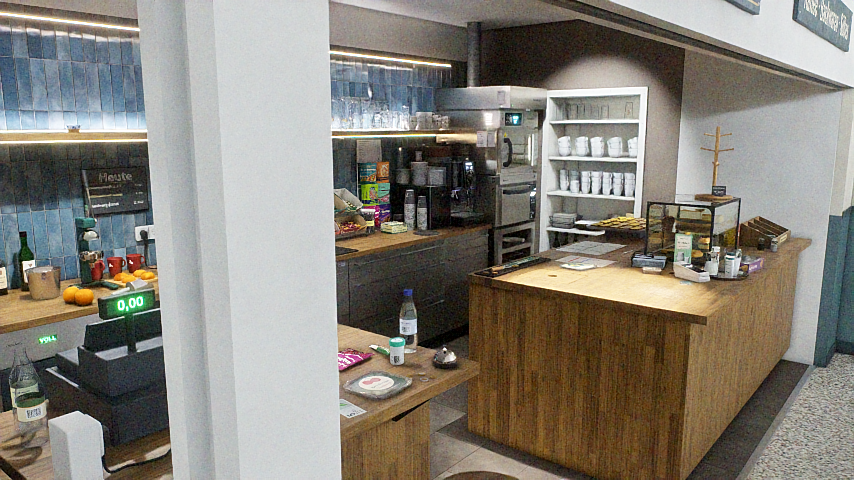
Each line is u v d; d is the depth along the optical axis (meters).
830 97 4.360
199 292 0.774
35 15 2.992
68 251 3.429
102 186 3.515
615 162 5.699
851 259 4.781
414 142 5.500
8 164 3.168
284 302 0.737
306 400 0.780
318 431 0.801
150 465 1.515
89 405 1.665
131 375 1.677
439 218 5.145
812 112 4.438
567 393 3.200
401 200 5.239
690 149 4.987
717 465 3.281
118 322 1.756
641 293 3.071
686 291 3.108
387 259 4.399
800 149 4.515
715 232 4.751
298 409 0.772
